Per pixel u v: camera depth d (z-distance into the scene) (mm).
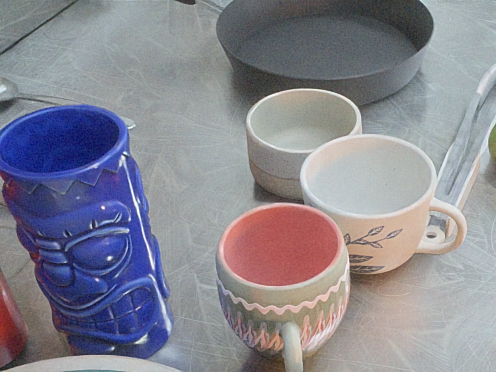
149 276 506
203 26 918
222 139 743
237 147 733
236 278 467
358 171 627
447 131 755
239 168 708
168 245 628
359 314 571
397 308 576
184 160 716
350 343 550
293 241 544
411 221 552
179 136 746
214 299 583
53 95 798
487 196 678
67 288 474
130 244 477
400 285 594
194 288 591
